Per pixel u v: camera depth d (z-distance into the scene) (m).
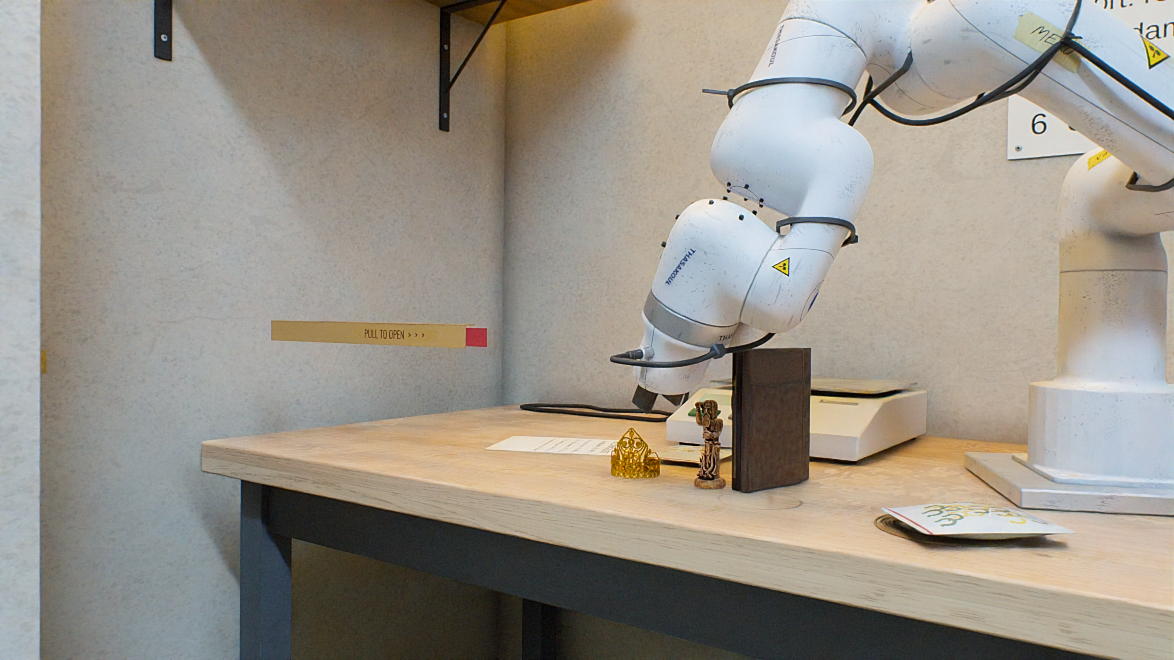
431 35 1.347
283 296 1.139
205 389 1.053
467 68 1.414
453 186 1.393
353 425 1.115
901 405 0.970
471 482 0.747
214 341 1.061
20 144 0.706
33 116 0.712
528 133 1.461
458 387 1.412
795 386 0.754
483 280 1.456
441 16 1.360
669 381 0.705
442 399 1.383
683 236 0.659
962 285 1.064
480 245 1.448
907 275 1.102
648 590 0.674
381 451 0.909
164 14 0.998
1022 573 0.499
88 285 0.940
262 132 1.109
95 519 0.951
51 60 0.905
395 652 1.313
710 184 1.263
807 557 0.557
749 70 1.226
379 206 1.269
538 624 1.368
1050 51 0.579
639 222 1.335
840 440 0.860
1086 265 0.721
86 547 0.944
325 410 1.198
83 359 0.937
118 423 0.969
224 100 1.065
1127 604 0.455
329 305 1.200
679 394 0.753
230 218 1.075
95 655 0.954
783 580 0.567
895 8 0.675
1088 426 0.699
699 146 1.273
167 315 1.012
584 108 1.393
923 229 1.090
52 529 0.915
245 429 1.098
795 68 0.660
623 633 1.357
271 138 1.120
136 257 0.981
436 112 1.359
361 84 1.237
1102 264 0.711
